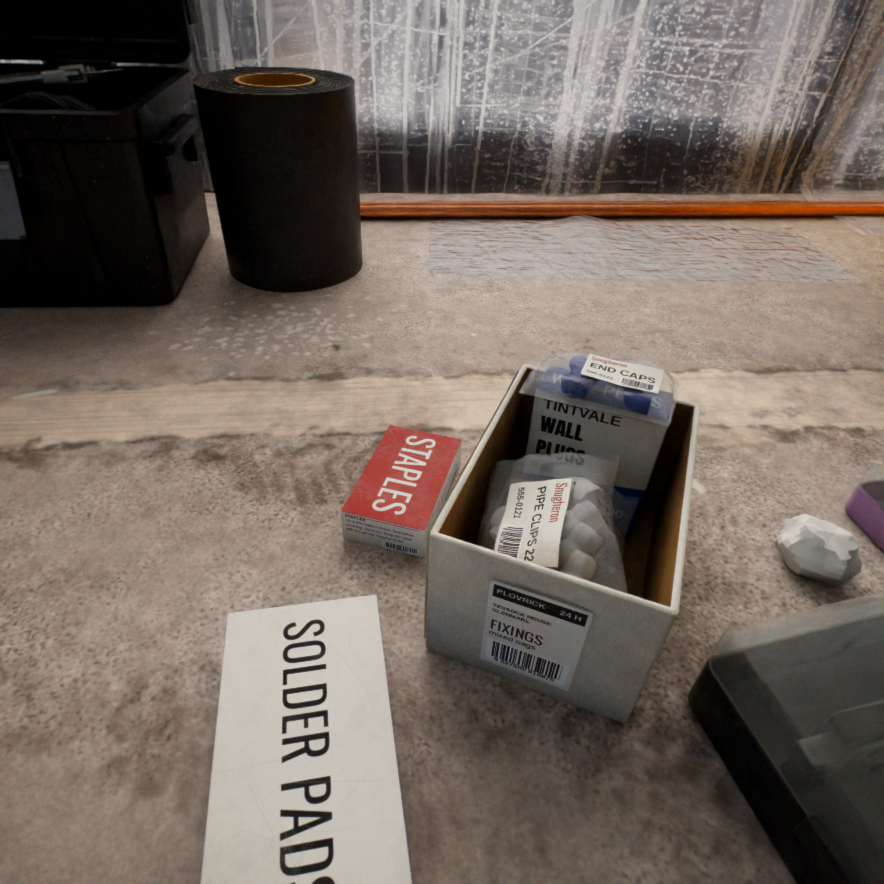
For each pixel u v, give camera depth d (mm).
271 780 294
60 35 833
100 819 314
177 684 372
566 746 351
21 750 339
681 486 381
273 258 758
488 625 351
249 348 677
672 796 332
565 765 343
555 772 340
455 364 666
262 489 505
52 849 303
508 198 1111
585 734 357
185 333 697
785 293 838
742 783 330
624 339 722
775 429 595
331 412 591
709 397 634
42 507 481
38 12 816
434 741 351
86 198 652
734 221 1058
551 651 343
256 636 354
